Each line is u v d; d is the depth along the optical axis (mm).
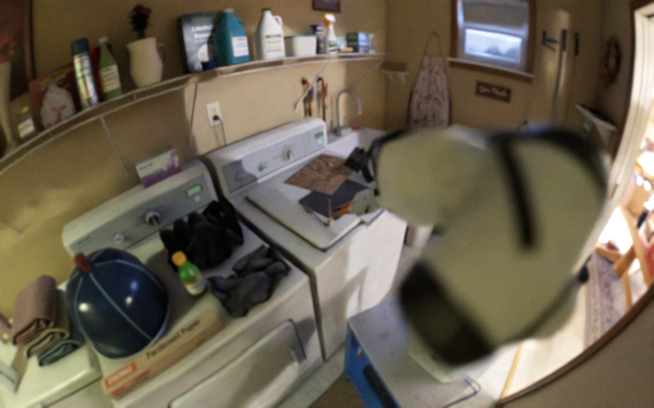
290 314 669
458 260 129
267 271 634
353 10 1489
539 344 952
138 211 721
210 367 475
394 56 1945
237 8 933
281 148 1155
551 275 93
